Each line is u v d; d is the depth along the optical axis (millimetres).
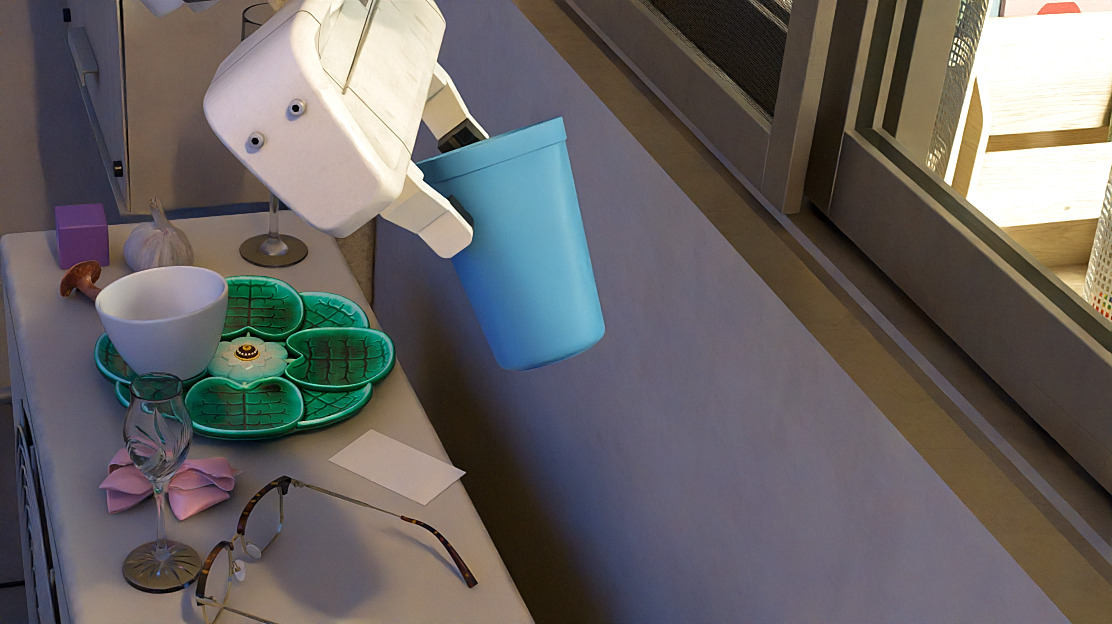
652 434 1144
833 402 910
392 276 1726
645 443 1157
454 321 1541
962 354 908
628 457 1188
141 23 1636
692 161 1087
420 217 718
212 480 1190
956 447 836
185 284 1323
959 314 899
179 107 1691
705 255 1039
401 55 750
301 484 1160
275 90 651
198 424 1239
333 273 1479
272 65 652
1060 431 829
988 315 875
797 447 953
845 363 901
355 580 1137
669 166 1085
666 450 1125
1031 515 792
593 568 1275
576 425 1277
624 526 1208
